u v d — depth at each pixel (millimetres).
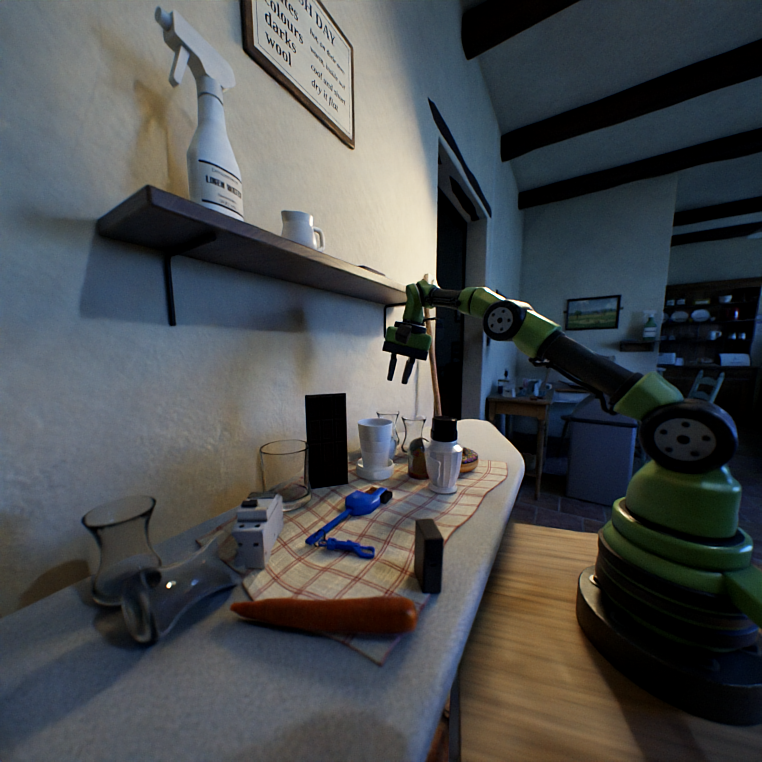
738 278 4493
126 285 420
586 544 587
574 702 325
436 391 1237
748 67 1612
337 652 252
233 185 433
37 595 366
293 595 309
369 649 252
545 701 326
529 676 351
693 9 1440
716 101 1980
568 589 478
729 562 312
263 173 591
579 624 416
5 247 329
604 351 3220
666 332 4959
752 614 283
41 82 343
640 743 291
